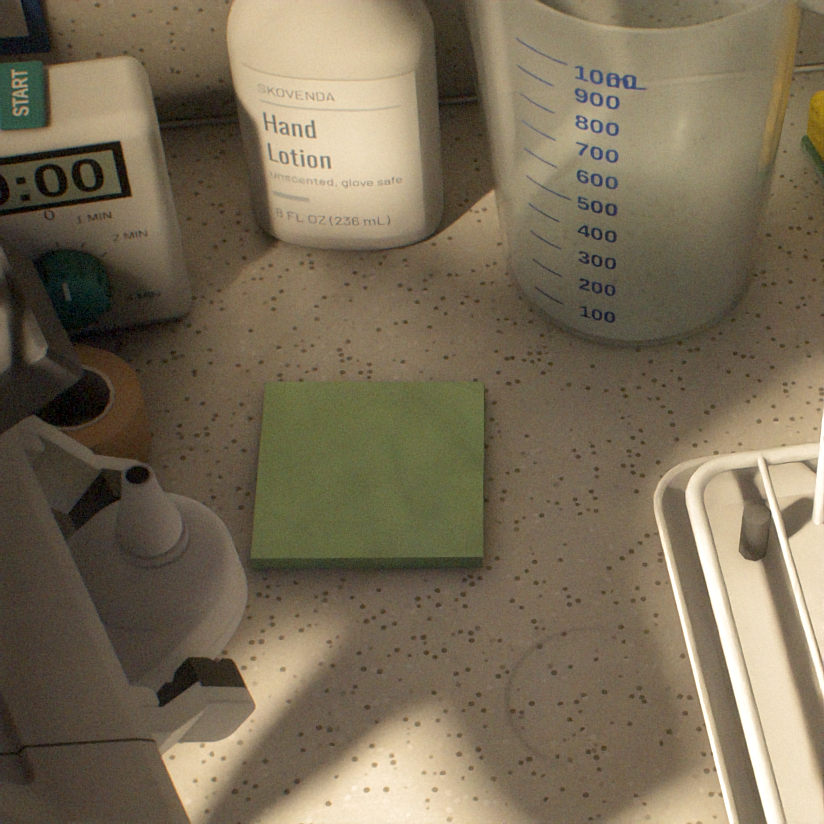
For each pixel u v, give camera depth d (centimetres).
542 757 71.4
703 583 75.2
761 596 75.1
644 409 80.0
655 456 78.8
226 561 59.7
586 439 79.0
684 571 75.2
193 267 82.7
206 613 59.2
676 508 76.6
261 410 79.0
